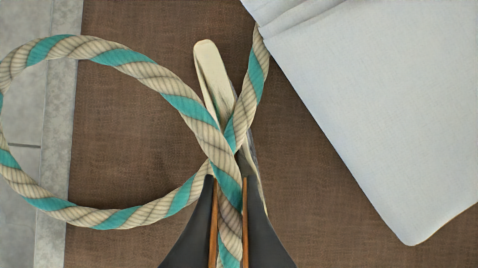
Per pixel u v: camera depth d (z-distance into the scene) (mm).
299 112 373
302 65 343
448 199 352
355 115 347
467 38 333
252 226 271
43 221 374
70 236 375
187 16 366
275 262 248
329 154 377
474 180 347
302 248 381
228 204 303
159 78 298
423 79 340
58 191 373
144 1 364
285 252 255
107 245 376
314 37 337
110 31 364
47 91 368
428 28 331
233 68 369
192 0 365
